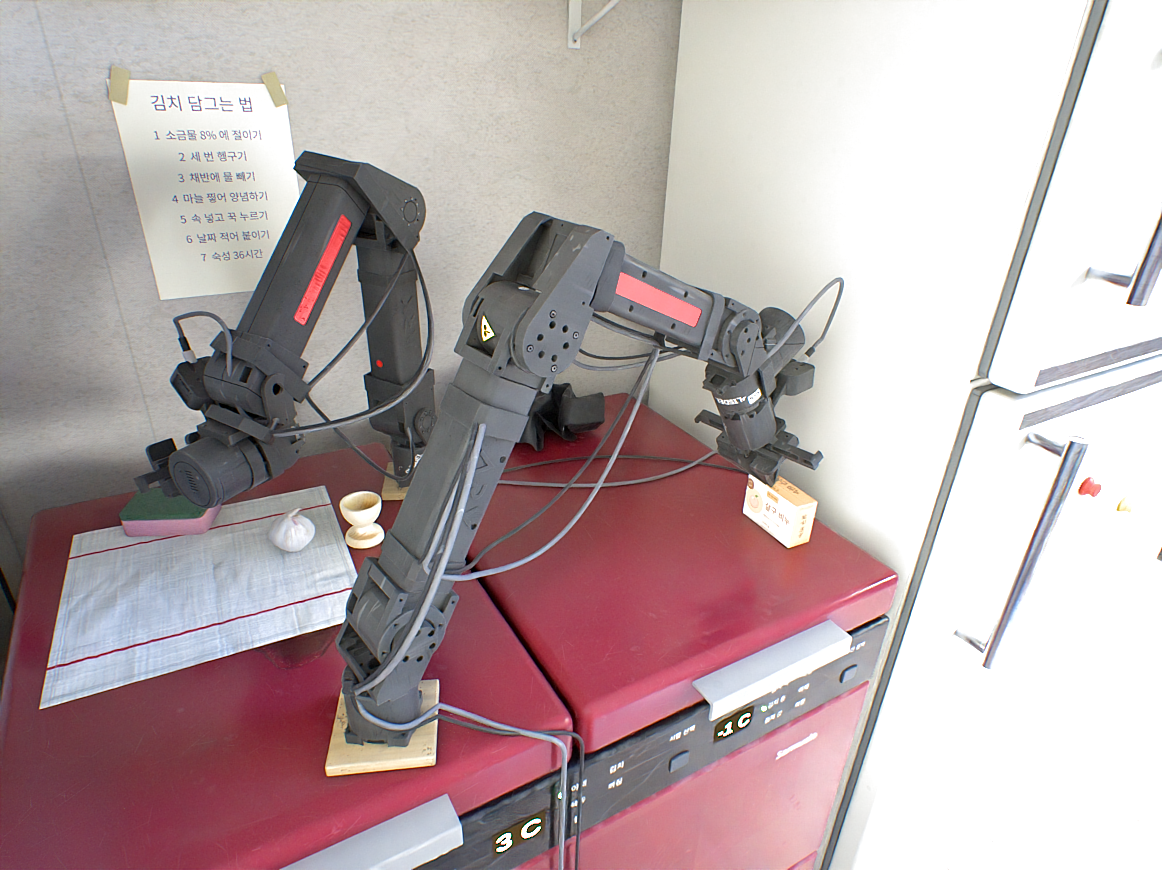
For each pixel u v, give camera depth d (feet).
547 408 3.717
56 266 2.964
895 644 3.380
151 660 2.271
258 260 3.342
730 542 2.992
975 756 4.173
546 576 2.739
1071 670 4.450
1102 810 5.559
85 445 3.300
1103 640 4.537
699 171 3.859
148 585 2.587
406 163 3.501
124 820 1.799
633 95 3.965
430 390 3.047
